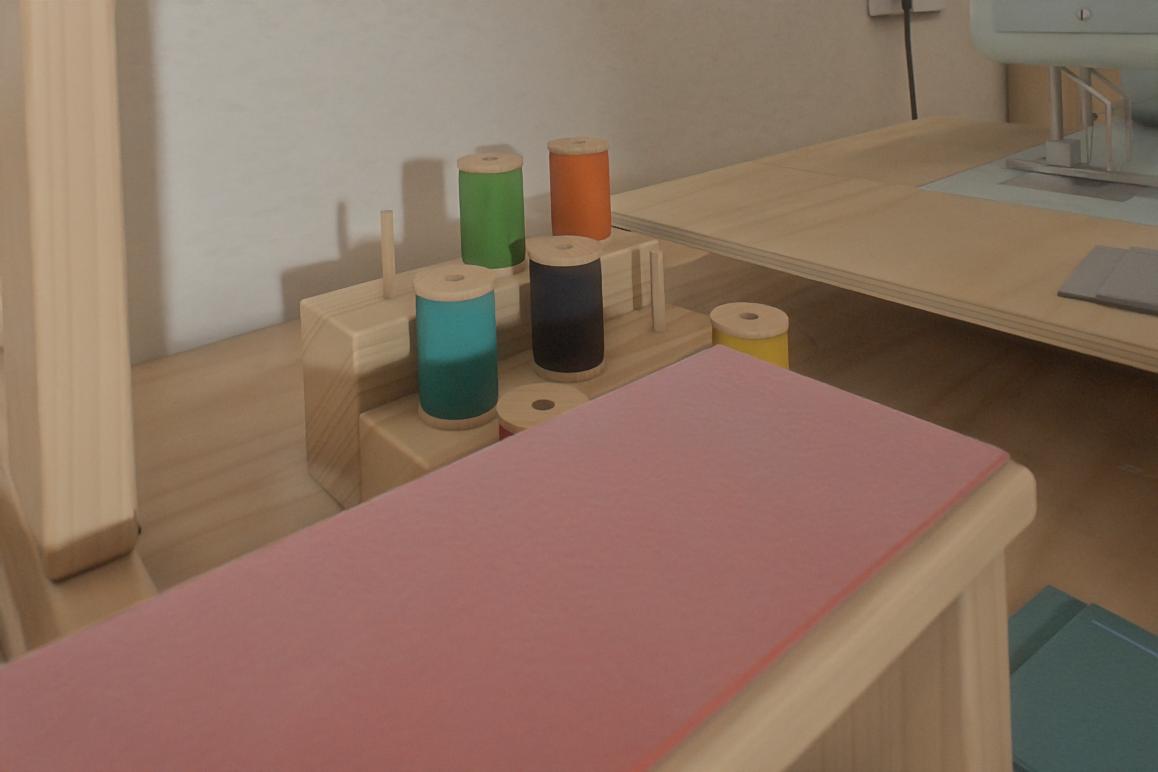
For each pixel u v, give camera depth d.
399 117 0.586
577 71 0.690
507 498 0.178
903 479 0.180
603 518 0.170
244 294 0.517
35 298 0.191
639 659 0.134
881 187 0.510
